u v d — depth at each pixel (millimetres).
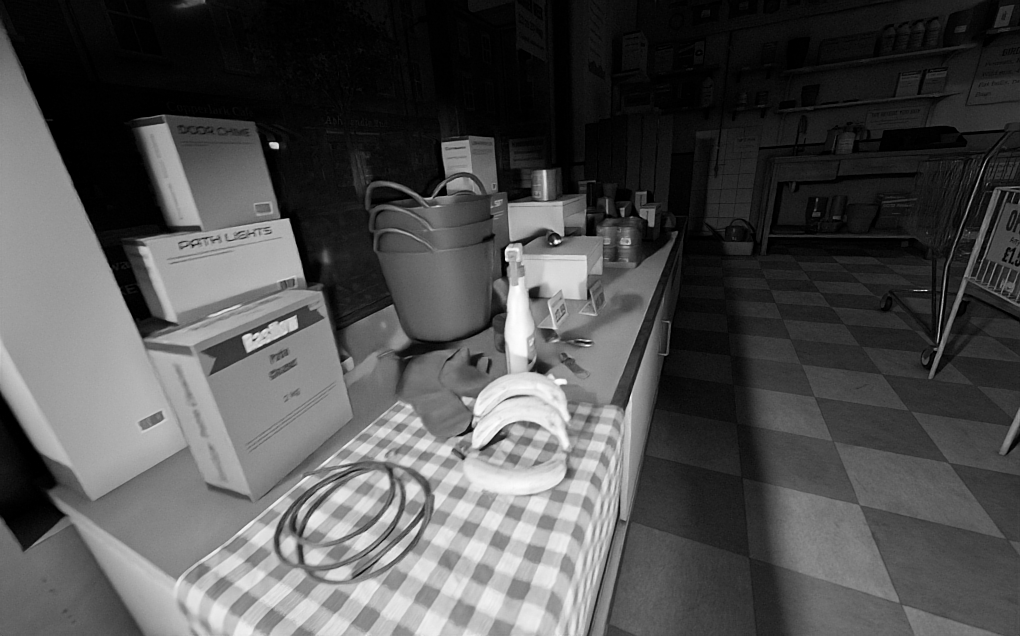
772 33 3658
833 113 3672
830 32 3495
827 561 1005
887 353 1941
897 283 2841
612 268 1524
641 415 1167
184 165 601
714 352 2074
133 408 594
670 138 2437
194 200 617
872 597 919
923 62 3323
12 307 478
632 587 979
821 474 1268
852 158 3278
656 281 1331
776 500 1187
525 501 506
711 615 908
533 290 1261
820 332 2203
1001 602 891
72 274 523
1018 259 1289
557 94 2678
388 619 384
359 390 797
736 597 940
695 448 1418
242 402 512
